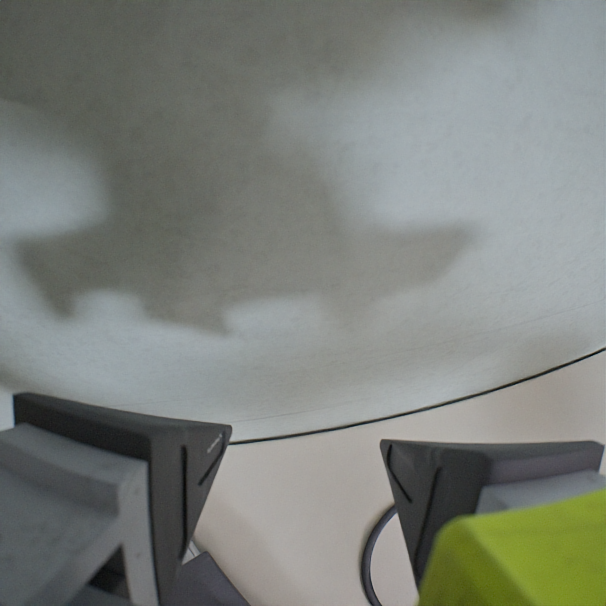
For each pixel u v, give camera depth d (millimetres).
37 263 89
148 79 56
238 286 116
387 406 262
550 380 280
